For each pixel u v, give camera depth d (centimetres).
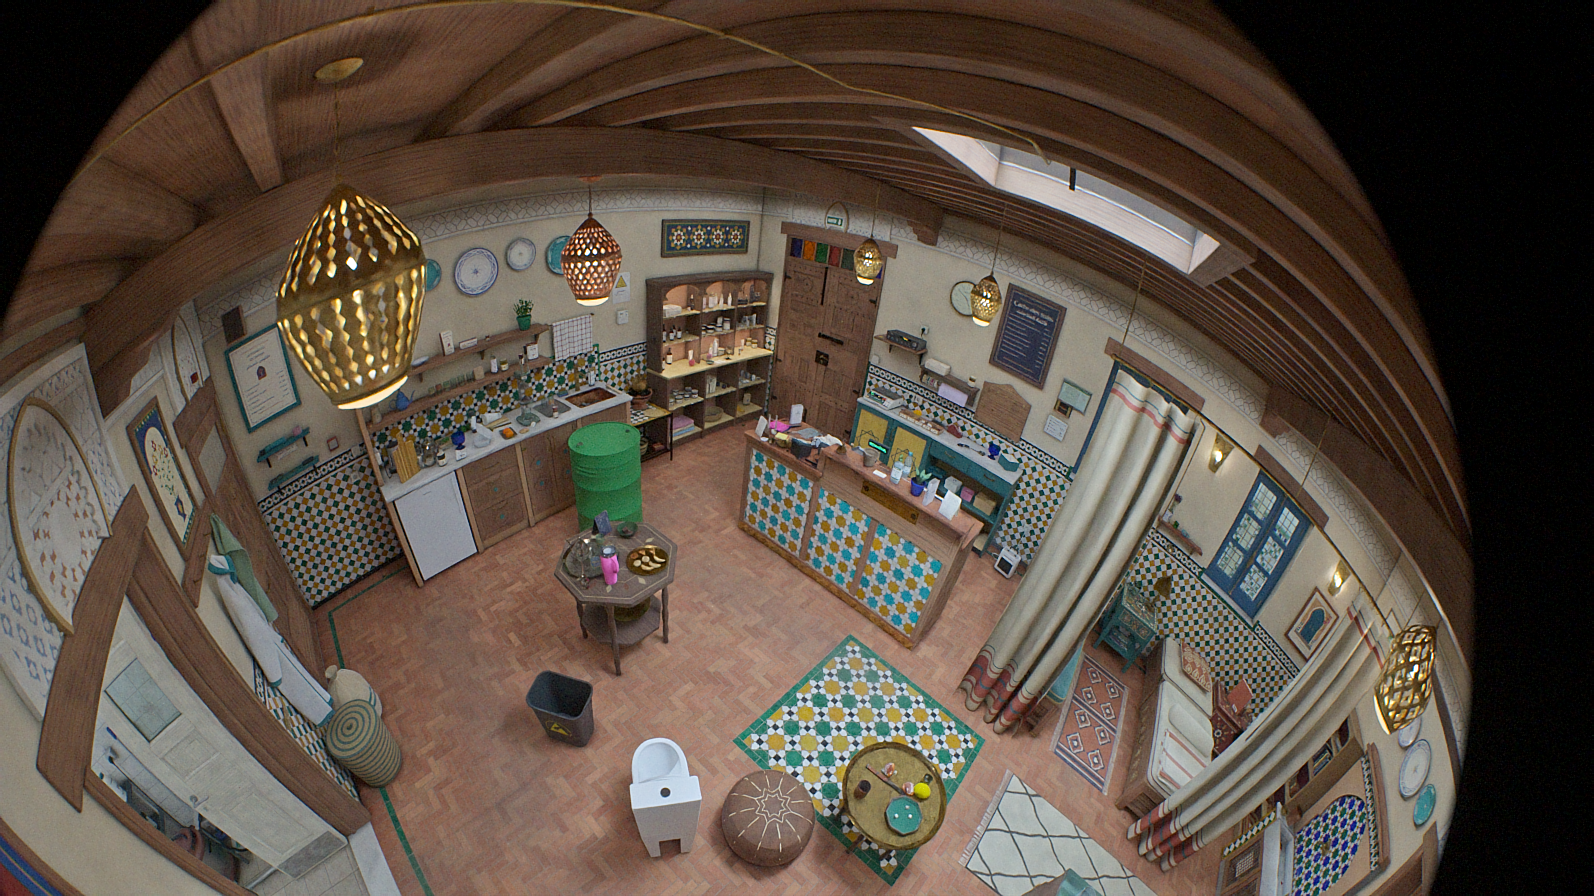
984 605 393.1
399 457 304.5
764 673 332.0
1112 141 39.8
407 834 231.4
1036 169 110.1
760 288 509.7
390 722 280.3
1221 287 72.4
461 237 272.2
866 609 369.1
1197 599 288.0
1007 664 291.0
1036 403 352.1
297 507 288.6
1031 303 306.3
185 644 107.7
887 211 270.4
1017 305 317.4
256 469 243.9
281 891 184.0
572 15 41.8
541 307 362.1
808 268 455.5
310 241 49.5
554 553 404.9
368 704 240.2
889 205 267.3
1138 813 241.4
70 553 33.9
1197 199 33.0
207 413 166.0
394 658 316.7
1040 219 171.9
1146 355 246.8
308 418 262.0
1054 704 277.7
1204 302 119.6
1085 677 339.6
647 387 501.0
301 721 200.2
